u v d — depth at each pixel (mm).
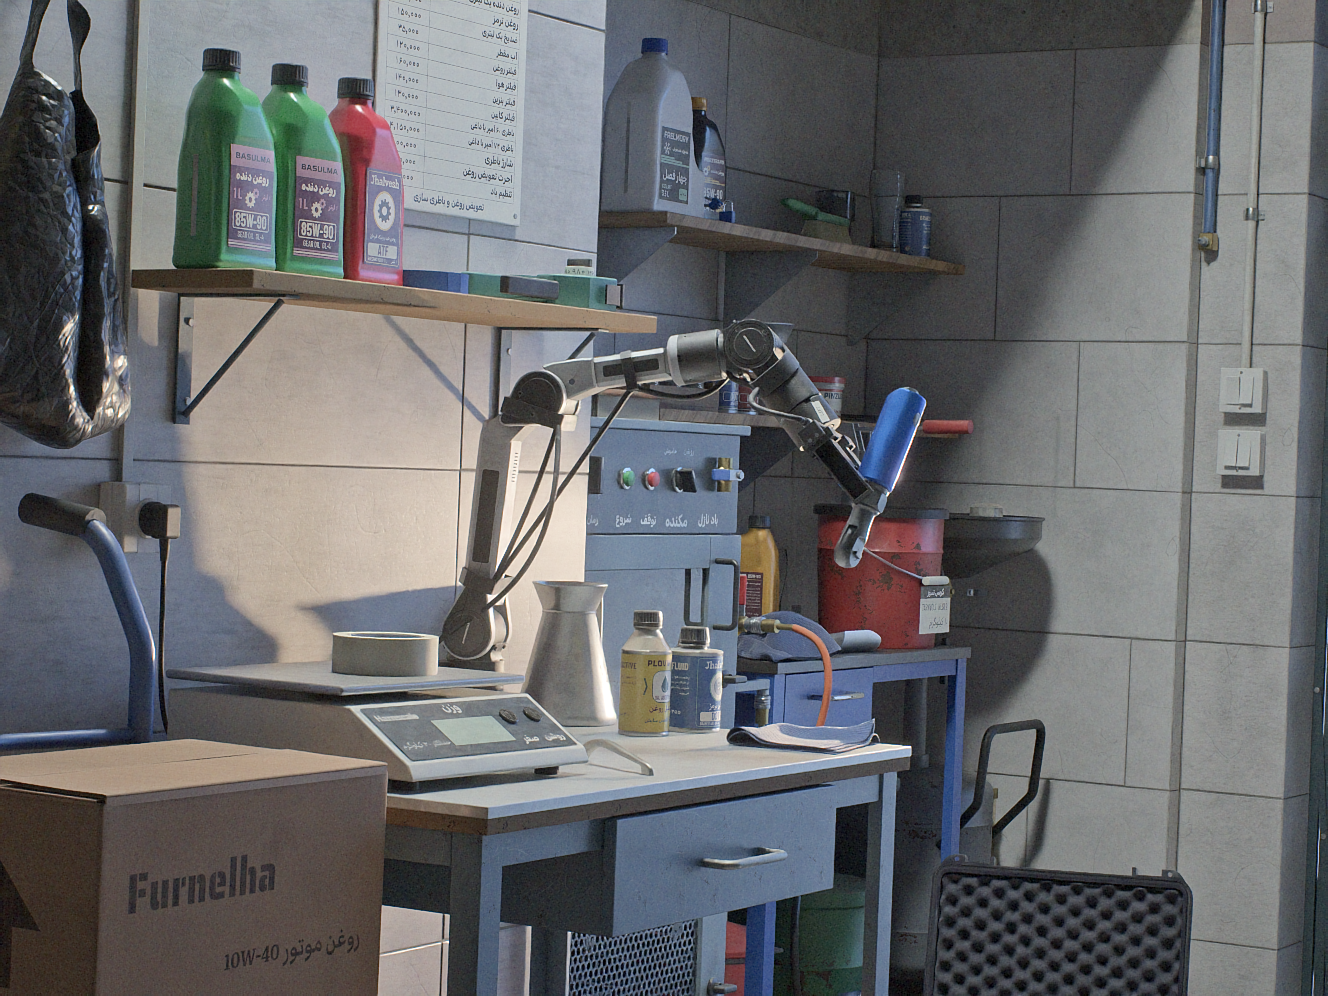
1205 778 5586
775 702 4701
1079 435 5678
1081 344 5678
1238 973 5546
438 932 3527
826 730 3461
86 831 2351
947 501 5828
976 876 5162
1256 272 5542
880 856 3416
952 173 5829
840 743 3377
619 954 4181
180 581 3097
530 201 3636
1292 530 5499
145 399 3040
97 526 2801
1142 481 5607
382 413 3391
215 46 3113
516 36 3586
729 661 4403
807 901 5122
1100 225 5659
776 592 5139
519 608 3650
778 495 5636
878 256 5467
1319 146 5538
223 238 2956
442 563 3504
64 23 2915
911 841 5453
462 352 3524
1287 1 5516
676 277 5279
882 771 3386
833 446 3201
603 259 4959
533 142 3636
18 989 2388
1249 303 5525
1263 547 5529
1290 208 5508
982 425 5789
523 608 3657
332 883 2605
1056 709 5697
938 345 5842
